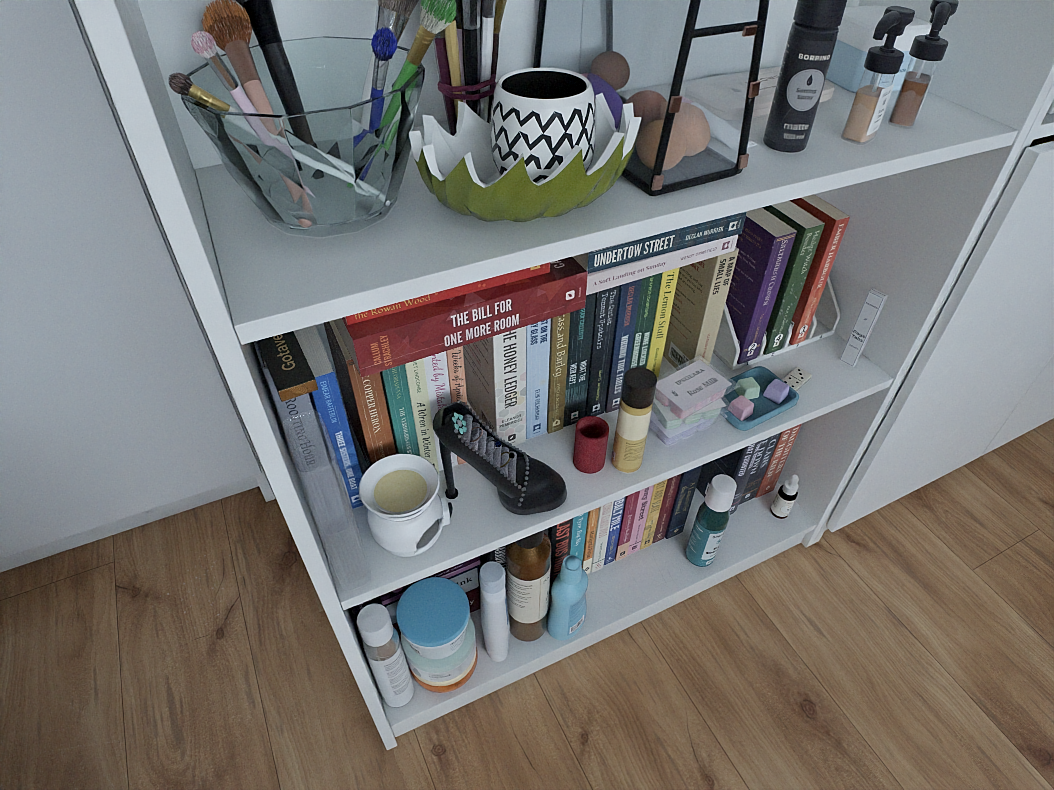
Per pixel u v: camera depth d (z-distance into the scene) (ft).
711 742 3.111
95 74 2.278
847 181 1.921
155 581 3.692
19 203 2.422
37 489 3.232
